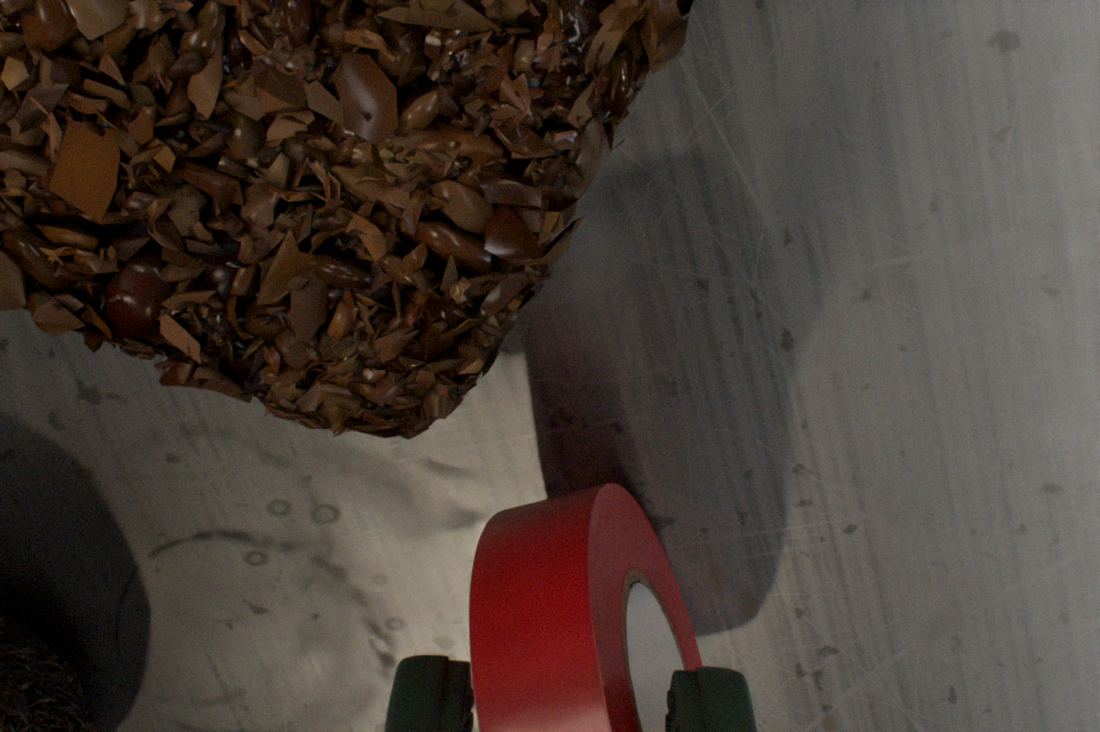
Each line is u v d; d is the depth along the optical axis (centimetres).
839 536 26.5
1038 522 26.0
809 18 22.0
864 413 25.3
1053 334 24.2
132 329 18.5
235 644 29.0
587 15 16.1
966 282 23.9
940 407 25.1
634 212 23.8
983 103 22.5
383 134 16.9
